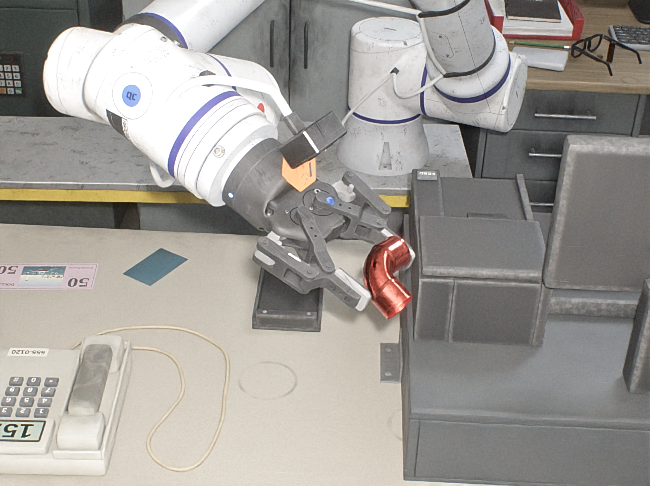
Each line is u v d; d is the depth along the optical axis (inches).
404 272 53.65
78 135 88.96
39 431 45.42
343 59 111.59
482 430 44.17
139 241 62.17
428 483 45.91
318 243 35.14
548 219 55.83
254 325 54.98
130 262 60.23
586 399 44.74
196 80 35.03
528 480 45.64
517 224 49.24
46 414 46.88
